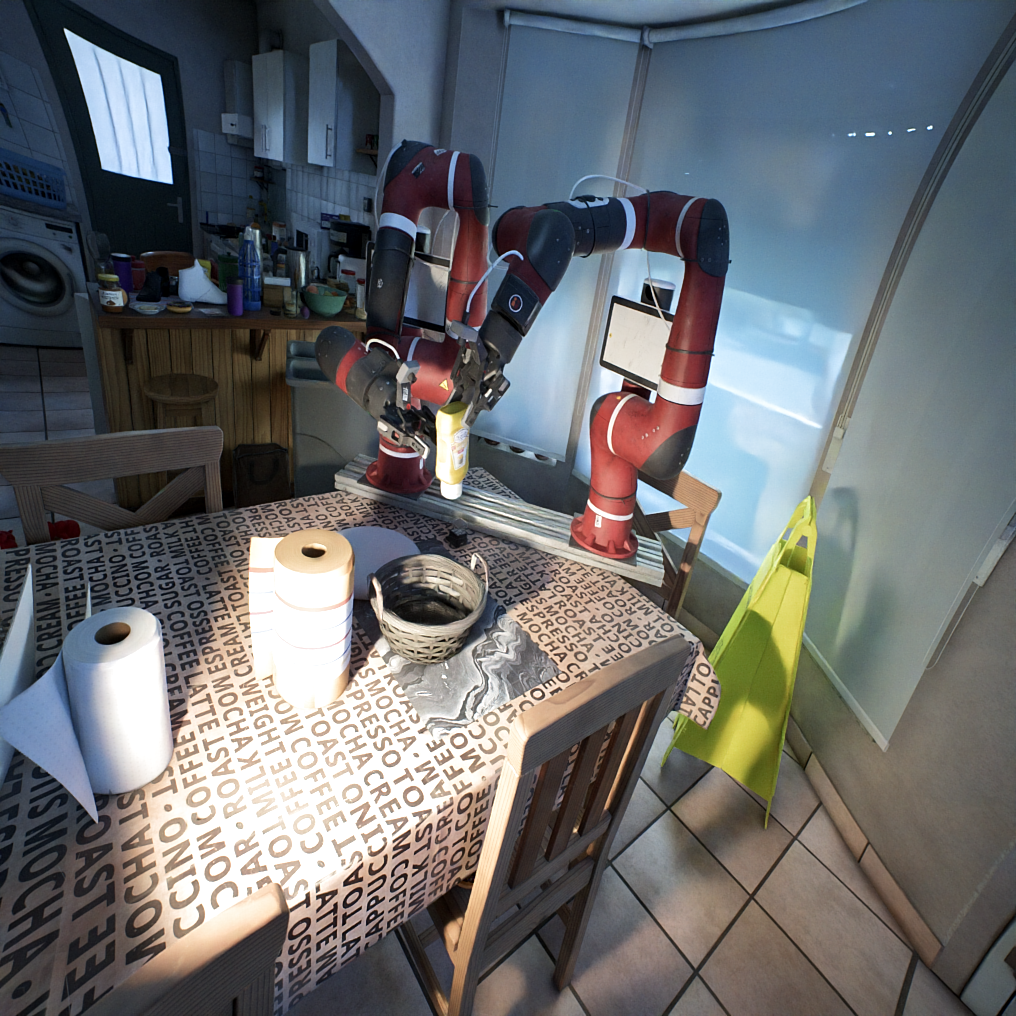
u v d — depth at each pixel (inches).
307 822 31.78
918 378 70.51
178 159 200.91
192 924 26.49
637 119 106.83
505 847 34.41
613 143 108.16
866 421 78.73
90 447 51.54
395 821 32.74
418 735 38.31
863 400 79.69
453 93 115.48
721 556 102.57
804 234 84.42
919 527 68.24
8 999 24.86
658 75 100.34
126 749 30.13
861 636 75.86
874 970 63.99
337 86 131.68
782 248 87.28
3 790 30.86
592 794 42.24
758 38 86.20
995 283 63.23
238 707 37.50
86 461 51.64
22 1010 24.57
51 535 94.90
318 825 31.75
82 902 26.96
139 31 185.49
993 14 69.30
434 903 42.50
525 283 35.88
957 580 62.88
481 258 50.97
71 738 28.47
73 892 27.26
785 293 87.83
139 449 54.35
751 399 94.46
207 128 203.09
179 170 202.20
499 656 46.37
